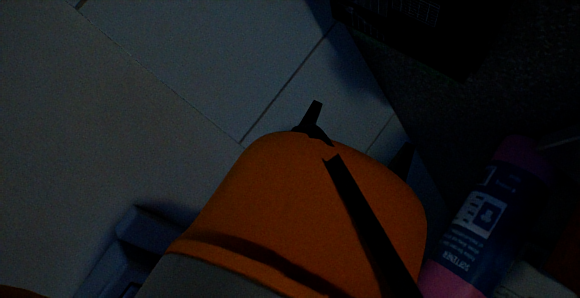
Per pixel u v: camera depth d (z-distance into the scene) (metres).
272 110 0.293
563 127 0.226
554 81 0.198
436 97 0.313
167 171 0.267
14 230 0.209
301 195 0.097
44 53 0.191
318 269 0.084
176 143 0.264
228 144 0.293
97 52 0.209
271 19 0.263
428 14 0.180
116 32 0.200
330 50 0.310
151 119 0.245
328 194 0.098
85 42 0.203
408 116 0.388
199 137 0.274
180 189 0.279
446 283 0.237
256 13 0.254
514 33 0.190
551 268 0.207
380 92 0.375
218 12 0.236
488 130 0.299
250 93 0.274
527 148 0.256
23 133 0.197
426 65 0.226
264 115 0.289
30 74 0.189
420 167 0.489
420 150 0.454
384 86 0.364
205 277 0.072
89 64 0.209
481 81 0.249
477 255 0.237
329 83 0.323
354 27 0.241
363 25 0.231
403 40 0.216
